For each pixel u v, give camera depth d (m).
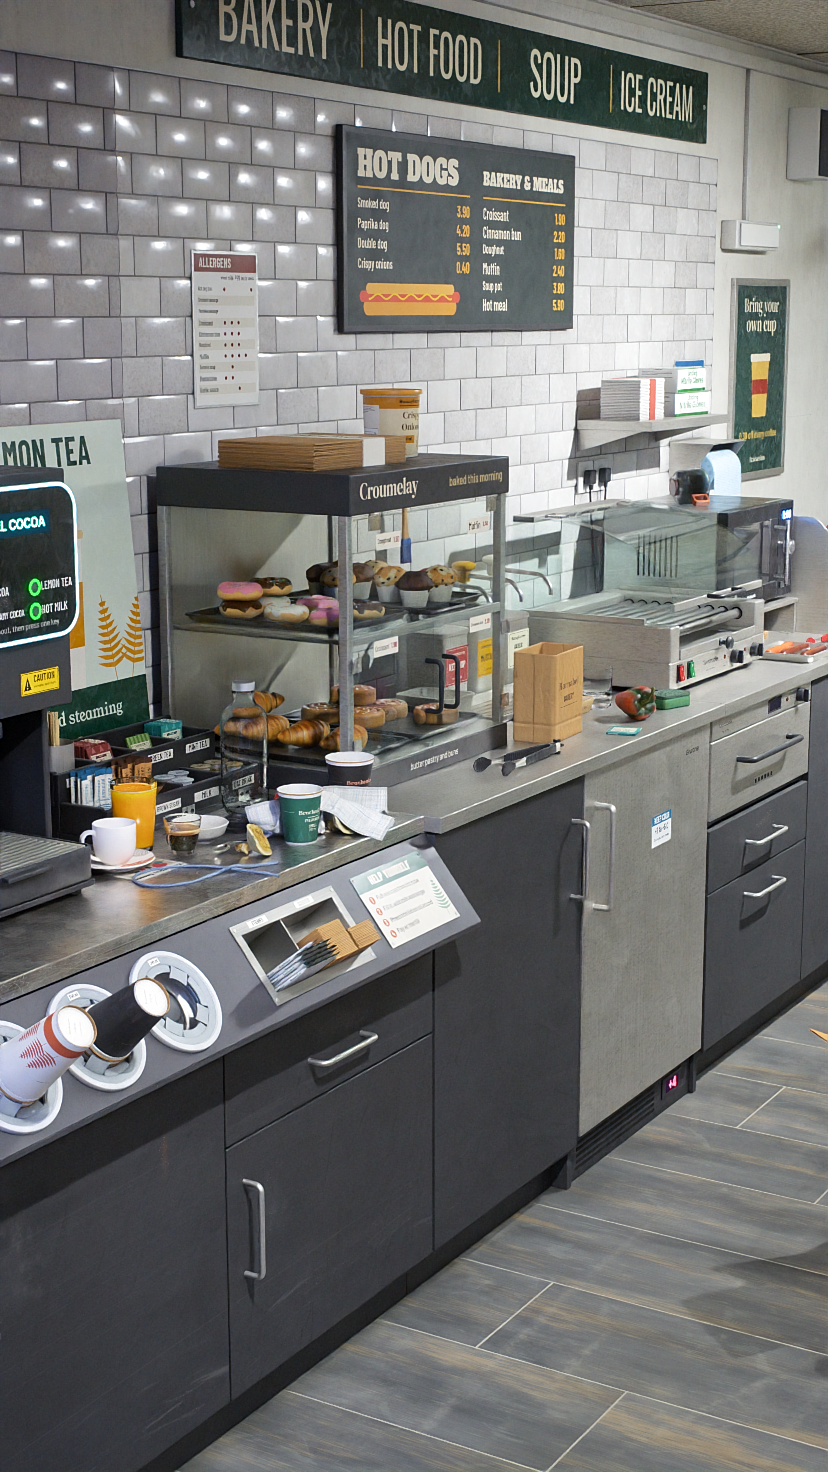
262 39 4.202
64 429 3.817
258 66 4.200
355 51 4.490
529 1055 4.191
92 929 3.077
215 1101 3.264
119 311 3.924
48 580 3.145
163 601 4.033
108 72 3.826
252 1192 3.380
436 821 3.759
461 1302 3.953
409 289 4.756
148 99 3.931
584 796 4.290
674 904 4.744
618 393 5.527
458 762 4.214
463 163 4.902
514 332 5.235
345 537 3.789
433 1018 3.842
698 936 4.886
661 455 6.063
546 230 5.284
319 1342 3.725
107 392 3.917
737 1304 3.944
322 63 4.390
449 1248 4.111
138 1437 3.182
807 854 5.467
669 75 5.825
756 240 6.366
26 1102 2.741
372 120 4.587
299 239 4.399
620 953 4.518
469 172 4.929
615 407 5.537
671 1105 4.933
